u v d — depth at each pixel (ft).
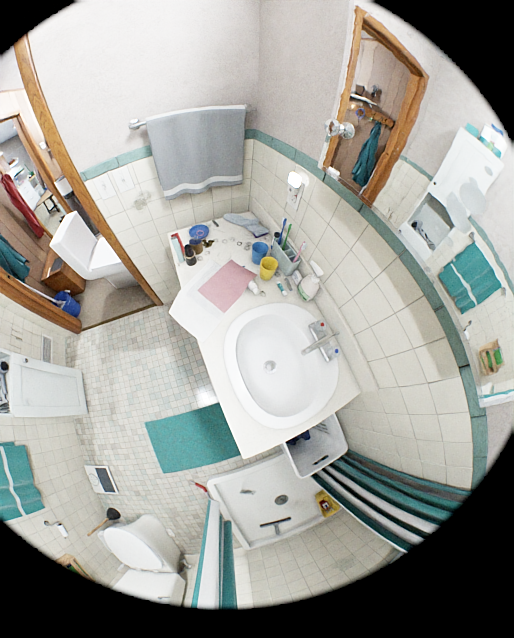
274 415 1.558
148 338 4.656
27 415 1.552
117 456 2.925
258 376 2.144
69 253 3.298
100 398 3.729
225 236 2.789
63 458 2.094
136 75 0.928
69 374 3.343
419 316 0.854
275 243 2.310
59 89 0.618
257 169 2.439
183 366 4.285
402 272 0.951
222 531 1.465
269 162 2.079
